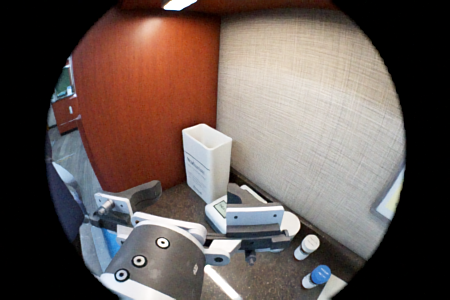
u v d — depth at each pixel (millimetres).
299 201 399
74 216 792
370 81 185
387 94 166
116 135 356
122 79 308
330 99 265
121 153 385
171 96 422
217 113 561
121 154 386
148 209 462
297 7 223
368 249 239
